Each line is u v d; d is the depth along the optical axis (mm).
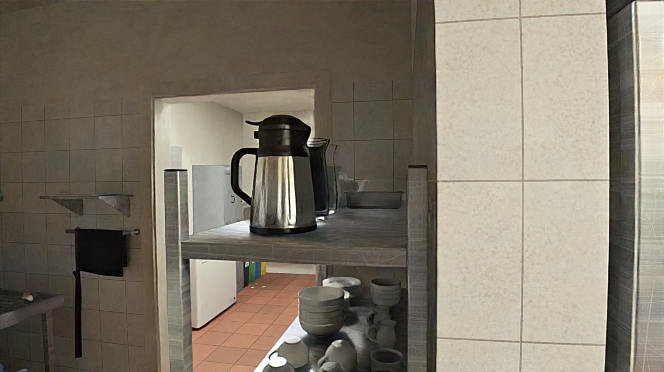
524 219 439
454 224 455
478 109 447
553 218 433
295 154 713
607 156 420
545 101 433
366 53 1867
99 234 2097
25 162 2295
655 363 440
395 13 1836
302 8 1927
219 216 4730
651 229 439
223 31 2014
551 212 433
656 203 438
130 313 2159
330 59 1903
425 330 543
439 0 454
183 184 630
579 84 425
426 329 543
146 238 2110
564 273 432
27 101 2286
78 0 2199
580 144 426
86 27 2189
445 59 454
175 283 621
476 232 450
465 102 450
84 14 2191
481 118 447
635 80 442
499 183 444
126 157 2144
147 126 2097
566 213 430
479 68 446
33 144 2279
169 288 623
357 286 1574
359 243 593
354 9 1875
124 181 2150
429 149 593
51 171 2254
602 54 419
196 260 3794
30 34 2275
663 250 437
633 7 440
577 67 425
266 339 3621
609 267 509
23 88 2291
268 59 1967
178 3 2065
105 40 2163
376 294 1446
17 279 2326
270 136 712
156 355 2114
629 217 458
